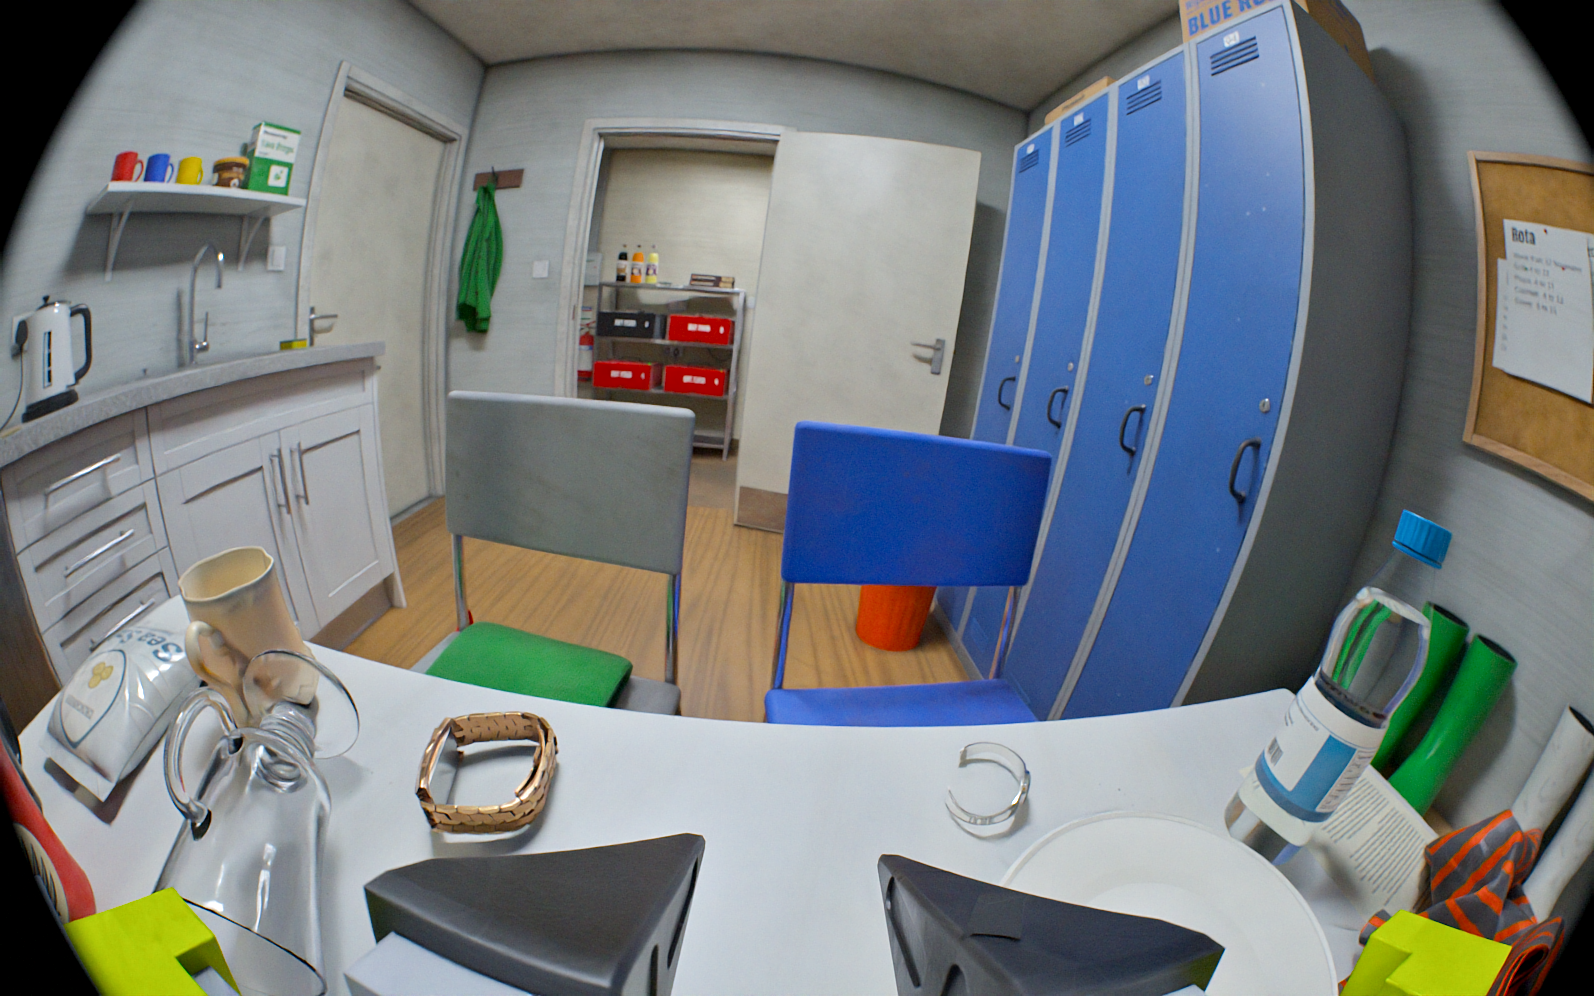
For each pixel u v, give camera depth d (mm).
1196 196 652
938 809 237
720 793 232
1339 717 152
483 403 601
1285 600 645
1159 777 258
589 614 1610
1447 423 423
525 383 2318
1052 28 1235
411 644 1233
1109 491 966
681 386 3508
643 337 3353
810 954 155
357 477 1116
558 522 635
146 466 363
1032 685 1179
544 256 2099
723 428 4138
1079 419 1088
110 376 340
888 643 1665
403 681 245
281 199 719
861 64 1863
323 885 110
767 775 248
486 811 166
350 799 157
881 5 1341
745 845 204
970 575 730
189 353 608
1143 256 832
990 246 2286
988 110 2004
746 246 3625
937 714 701
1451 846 83
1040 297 1273
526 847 174
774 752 265
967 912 51
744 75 1864
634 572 1947
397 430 1968
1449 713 322
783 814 225
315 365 858
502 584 1675
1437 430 449
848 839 214
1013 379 1420
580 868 50
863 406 2282
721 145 3173
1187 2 534
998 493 707
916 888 63
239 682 143
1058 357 1183
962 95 1968
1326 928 120
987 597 1497
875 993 139
